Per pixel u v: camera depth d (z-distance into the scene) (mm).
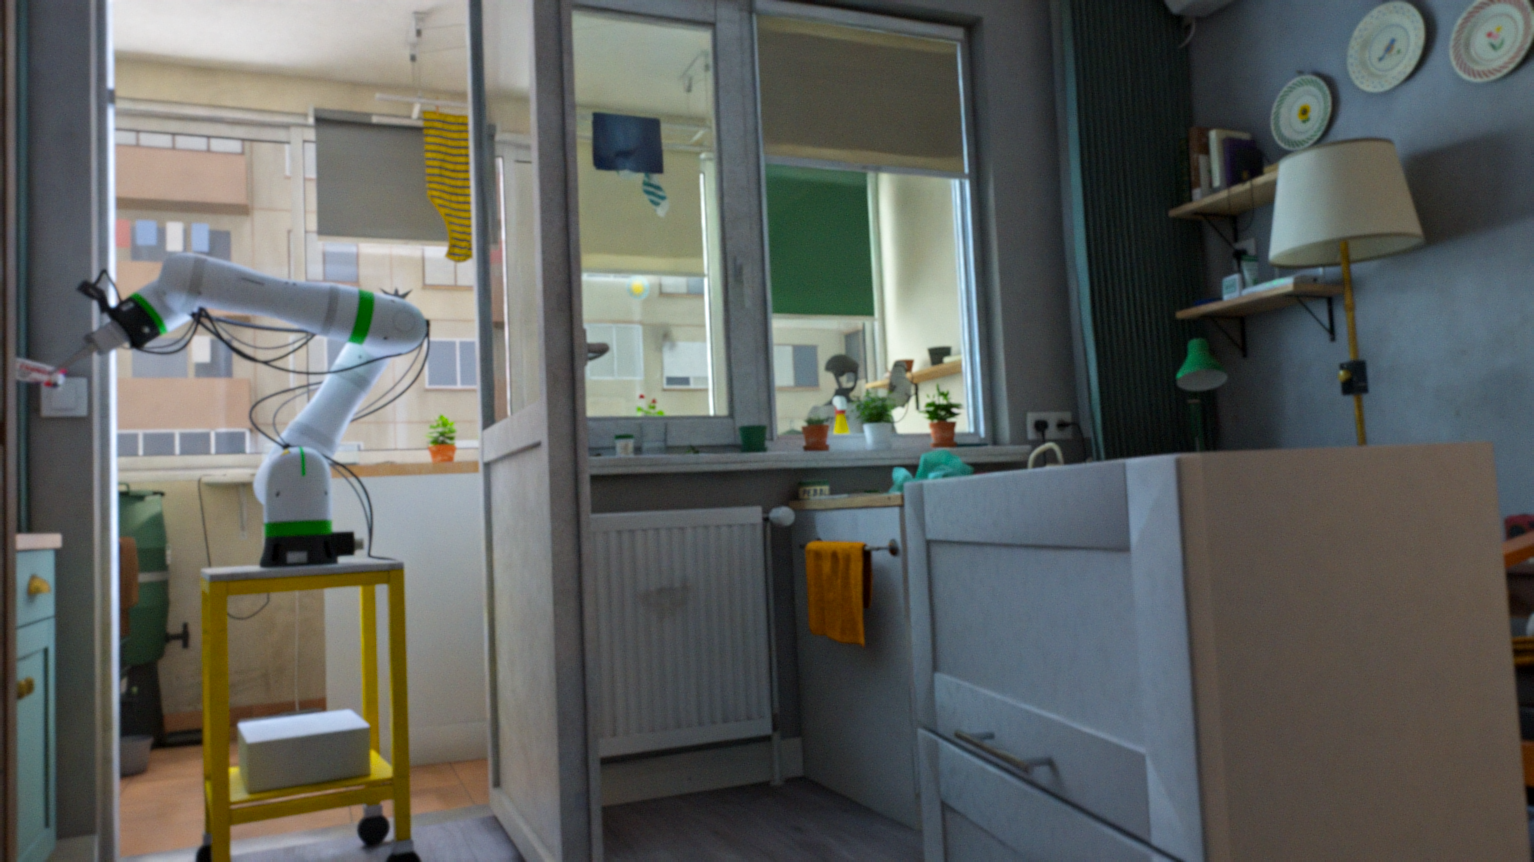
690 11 3150
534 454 2207
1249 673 1006
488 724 2723
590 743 1971
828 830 2486
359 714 3349
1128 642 1108
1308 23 3193
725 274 3143
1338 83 3104
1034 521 1293
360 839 2529
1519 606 2235
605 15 3066
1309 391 3213
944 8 3415
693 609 2833
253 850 2543
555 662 1973
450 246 4138
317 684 4371
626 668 2754
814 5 3332
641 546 2794
